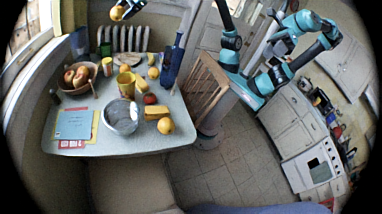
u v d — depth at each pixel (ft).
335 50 2.096
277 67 1.957
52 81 1.080
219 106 3.301
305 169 2.794
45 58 0.729
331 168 1.655
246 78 2.729
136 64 2.227
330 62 2.474
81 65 1.455
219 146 4.241
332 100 2.951
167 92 1.948
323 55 2.743
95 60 1.930
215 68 2.416
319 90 3.094
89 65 1.523
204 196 2.769
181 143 1.404
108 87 1.610
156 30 3.061
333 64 2.346
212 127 4.000
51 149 0.642
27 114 0.440
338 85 2.491
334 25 0.512
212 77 5.600
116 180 1.393
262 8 3.268
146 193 1.409
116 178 1.418
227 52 2.591
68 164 1.194
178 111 1.745
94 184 1.150
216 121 3.711
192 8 2.798
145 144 1.247
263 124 5.411
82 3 1.091
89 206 1.178
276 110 4.680
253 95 2.301
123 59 2.195
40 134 0.668
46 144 0.626
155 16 2.719
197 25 3.361
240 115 5.871
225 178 3.354
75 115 1.071
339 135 2.070
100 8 1.857
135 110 1.379
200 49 4.142
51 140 0.704
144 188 1.462
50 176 0.579
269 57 1.005
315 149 2.609
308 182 2.430
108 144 1.073
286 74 1.848
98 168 1.369
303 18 0.631
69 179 1.028
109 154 1.004
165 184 1.630
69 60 1.615
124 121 1.345
